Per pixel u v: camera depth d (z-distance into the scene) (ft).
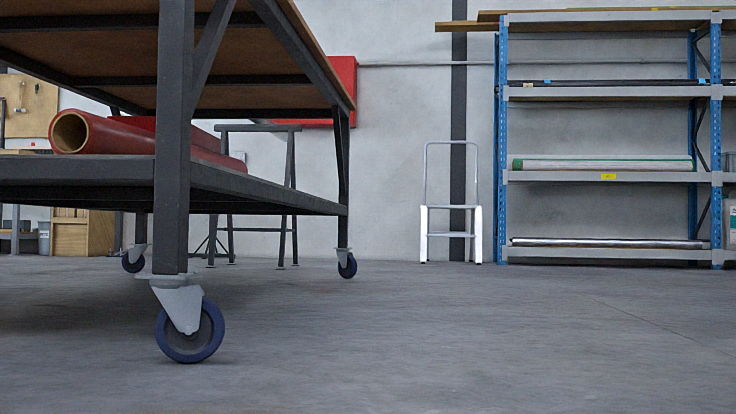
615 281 11.810
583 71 19.282
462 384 3.514
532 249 17.268
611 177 17.119
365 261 18.505
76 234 18.601
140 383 3.414
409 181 19.703
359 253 19.784
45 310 6.354
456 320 6.127
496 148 19.144
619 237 19.010
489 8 19.634
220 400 3.101
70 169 3.974
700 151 18.858
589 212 19.123
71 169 3.974
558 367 4.005
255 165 20.214
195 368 3.810
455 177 19.538
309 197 7.994
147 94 10.646
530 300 8.121
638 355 4.448
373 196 19.800
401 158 19.752
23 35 7.462
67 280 10.046
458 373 3.791
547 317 6.454
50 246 18.566
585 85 17.360
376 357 4.241
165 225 3.896
